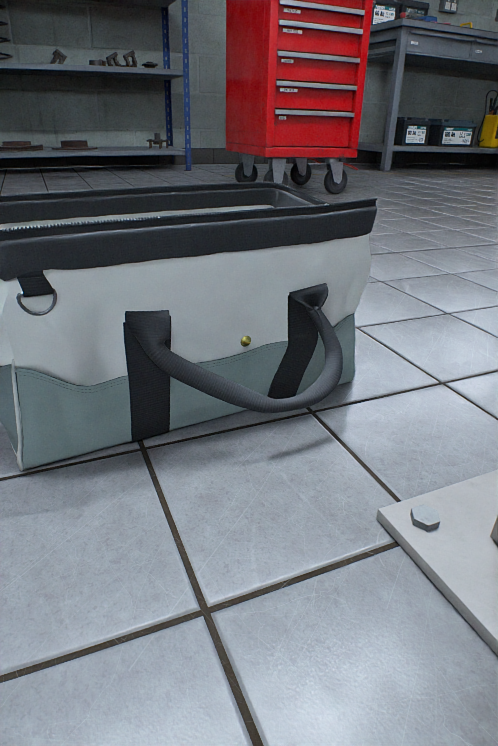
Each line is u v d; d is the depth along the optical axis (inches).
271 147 76.31
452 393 23.81
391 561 14.60
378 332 30.42
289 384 22.05
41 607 12.89
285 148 77.18
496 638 11.88
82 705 10.70
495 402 23.13
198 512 16.26
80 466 18.20
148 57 118.61
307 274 19.88
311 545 15.10
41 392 16.52
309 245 19.42
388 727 10.46
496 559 14.10
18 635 12.14
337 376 19.64
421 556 14.20
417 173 129.29
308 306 19.56
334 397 23.21
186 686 11.17
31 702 10.71
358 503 16.81
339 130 80.16
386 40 122.22
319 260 19.88
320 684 11.29
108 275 16.01
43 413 17.00
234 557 14.62
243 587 13.68
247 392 18.19
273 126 74.88
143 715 10.57
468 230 60.82
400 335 30.09
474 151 139.89
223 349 19.65
